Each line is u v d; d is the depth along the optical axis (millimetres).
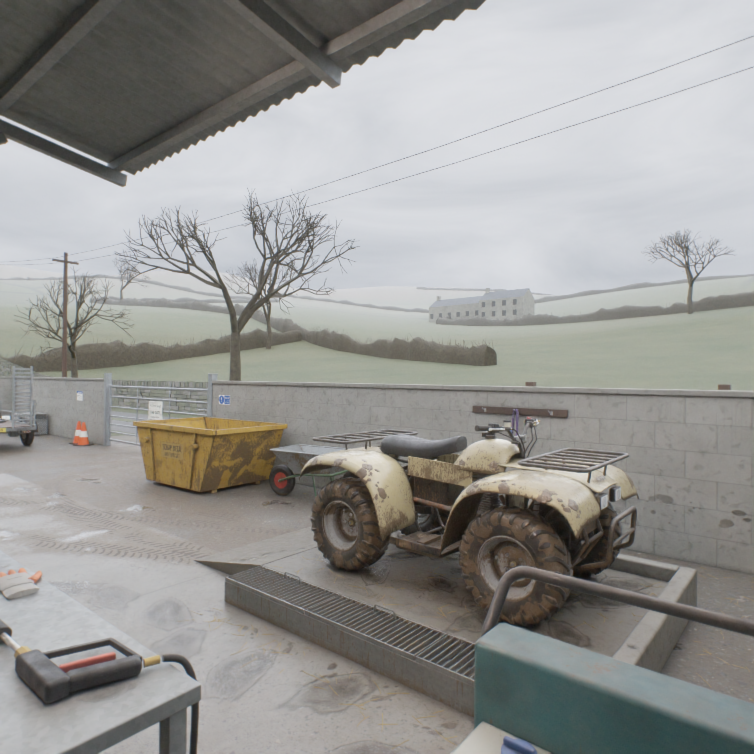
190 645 2950
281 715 2349
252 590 3343
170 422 7940
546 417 5139
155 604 3472
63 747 902
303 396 7319
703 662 2817
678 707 912
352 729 2260
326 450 6698
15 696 1043
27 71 2054
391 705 2427
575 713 999
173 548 4595
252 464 7105
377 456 3727
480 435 5589
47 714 989
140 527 5218
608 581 3508
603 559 3390
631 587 3410
